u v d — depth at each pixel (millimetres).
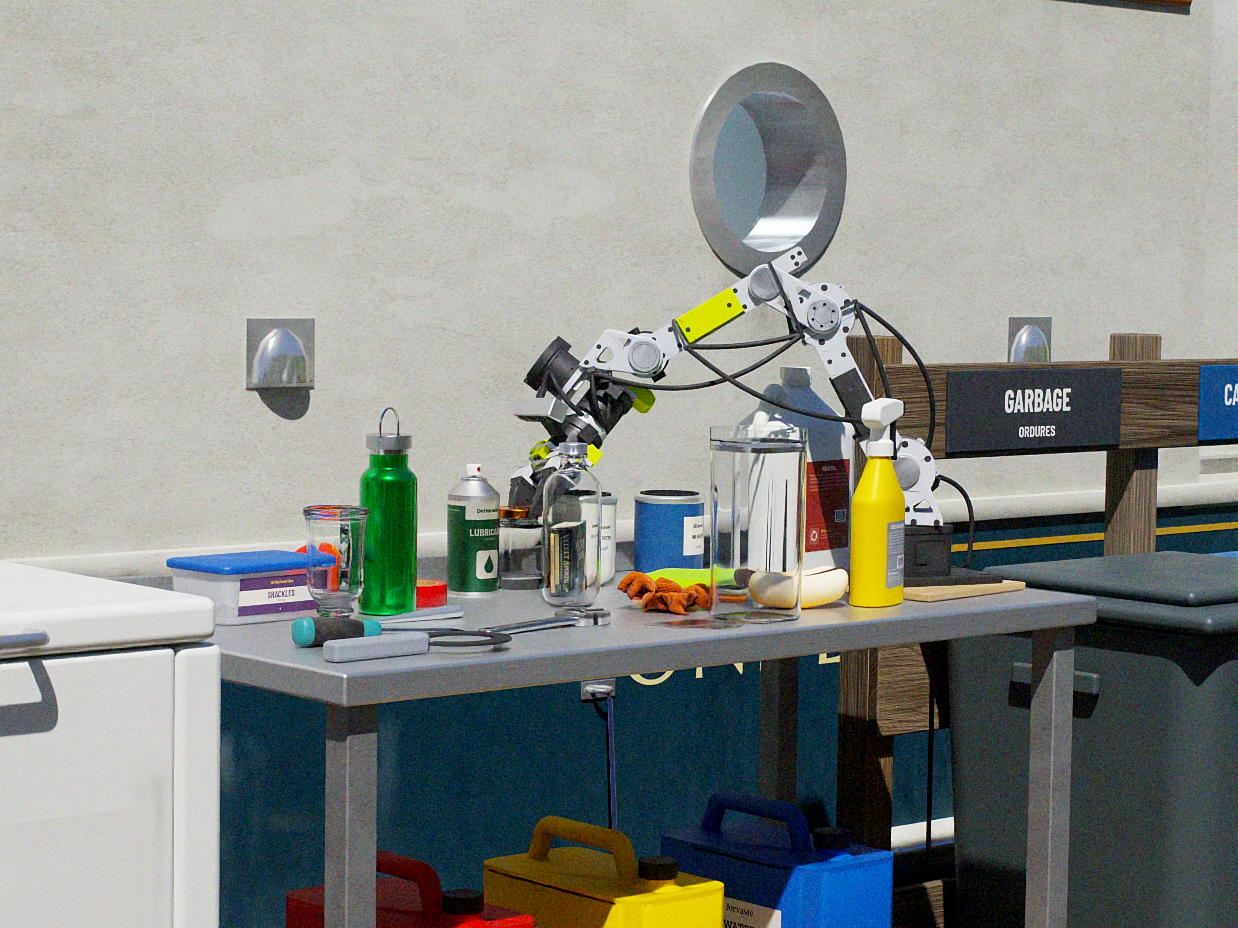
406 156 4169
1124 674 3921
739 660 3308
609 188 4430
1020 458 5107
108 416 3868
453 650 3125
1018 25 5030
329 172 4081
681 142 4523
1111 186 5226
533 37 4311
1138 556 4340
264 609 3322
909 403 4174
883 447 3583
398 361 4183
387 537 3404
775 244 4726
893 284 4863
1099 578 4025
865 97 4789
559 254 4372
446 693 3027
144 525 3916
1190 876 3886
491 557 3633
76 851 2695
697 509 3778
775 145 4810
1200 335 5427
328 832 3001
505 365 4316
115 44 3838
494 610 3484
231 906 4051
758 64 4614
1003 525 5089
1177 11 5319
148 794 2743
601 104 4408
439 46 4196
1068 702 3735
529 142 4319
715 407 4608
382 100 4134
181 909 2778
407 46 4158
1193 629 3805
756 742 4717
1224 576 4077
